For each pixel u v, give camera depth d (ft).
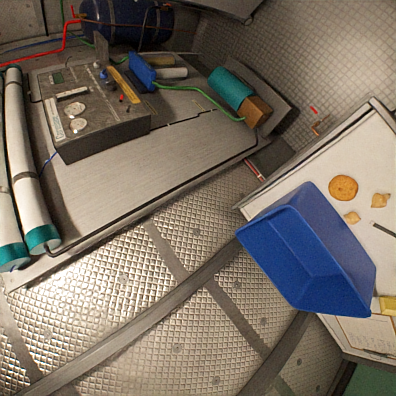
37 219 1.154
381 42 1.507
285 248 1.767
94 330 1.249
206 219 2.225
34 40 3.008
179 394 1.149
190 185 2.137
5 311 0.999
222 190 2.523
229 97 2.742
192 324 1.563
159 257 1.826
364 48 1.742
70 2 2.932
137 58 2.470
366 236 1.017
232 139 2.823
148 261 1.760
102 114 1.753
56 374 0.845
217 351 1.478
